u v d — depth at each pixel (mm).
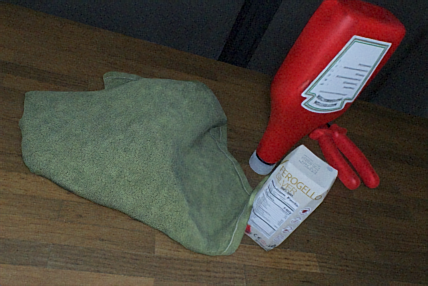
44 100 373
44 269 294
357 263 410
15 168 343
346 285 385
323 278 381
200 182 375
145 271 321
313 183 311
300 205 322
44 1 1657
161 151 341
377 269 414
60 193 342
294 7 1760
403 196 519
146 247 336
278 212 340
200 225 352
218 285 336
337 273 391
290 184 319
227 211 383
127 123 360
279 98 360
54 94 380
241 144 474
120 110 374
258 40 926
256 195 356
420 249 460
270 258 374
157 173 333
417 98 1871
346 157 534
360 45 315
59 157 335
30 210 321
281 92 357
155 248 338
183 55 562
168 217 332
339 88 350
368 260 418
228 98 529
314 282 374
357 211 466
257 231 366
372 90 2165
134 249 331
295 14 1786
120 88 389
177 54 558
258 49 1912
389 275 414
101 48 504
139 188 329
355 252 419
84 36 509
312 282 373
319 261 393
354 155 513
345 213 456
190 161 387
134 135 348
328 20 308
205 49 1890
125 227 342
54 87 427
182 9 1728
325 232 424
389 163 562
